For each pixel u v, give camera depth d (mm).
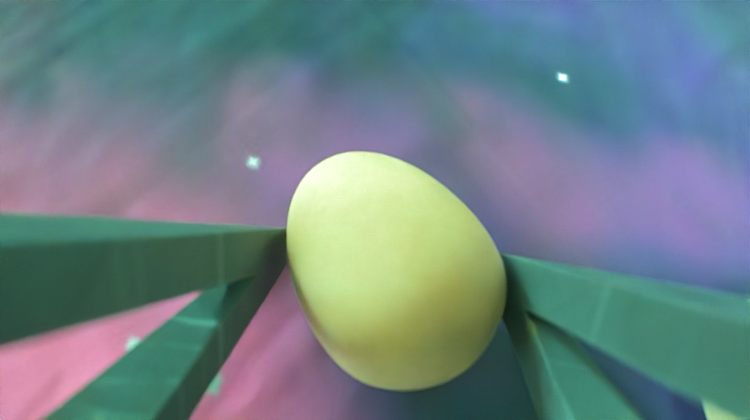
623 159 134
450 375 81
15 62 141
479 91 142
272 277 97
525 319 83
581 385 70
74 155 129
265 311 114
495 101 140
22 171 127
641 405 108
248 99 138
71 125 133
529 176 130
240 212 124
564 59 147
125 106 136
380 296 73
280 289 116
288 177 128
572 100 141
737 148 136
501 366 110
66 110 135
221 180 127
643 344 51
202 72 141
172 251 57
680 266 121
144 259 51
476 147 134
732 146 136
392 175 86
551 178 130
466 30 151
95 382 63
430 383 81
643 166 133
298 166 130
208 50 145
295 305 114
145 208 123
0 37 144
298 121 135
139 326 111
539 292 78
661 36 152
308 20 151
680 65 148
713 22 155
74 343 109
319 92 140
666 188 130
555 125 137
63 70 140
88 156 129
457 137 135
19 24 147
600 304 60
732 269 121
